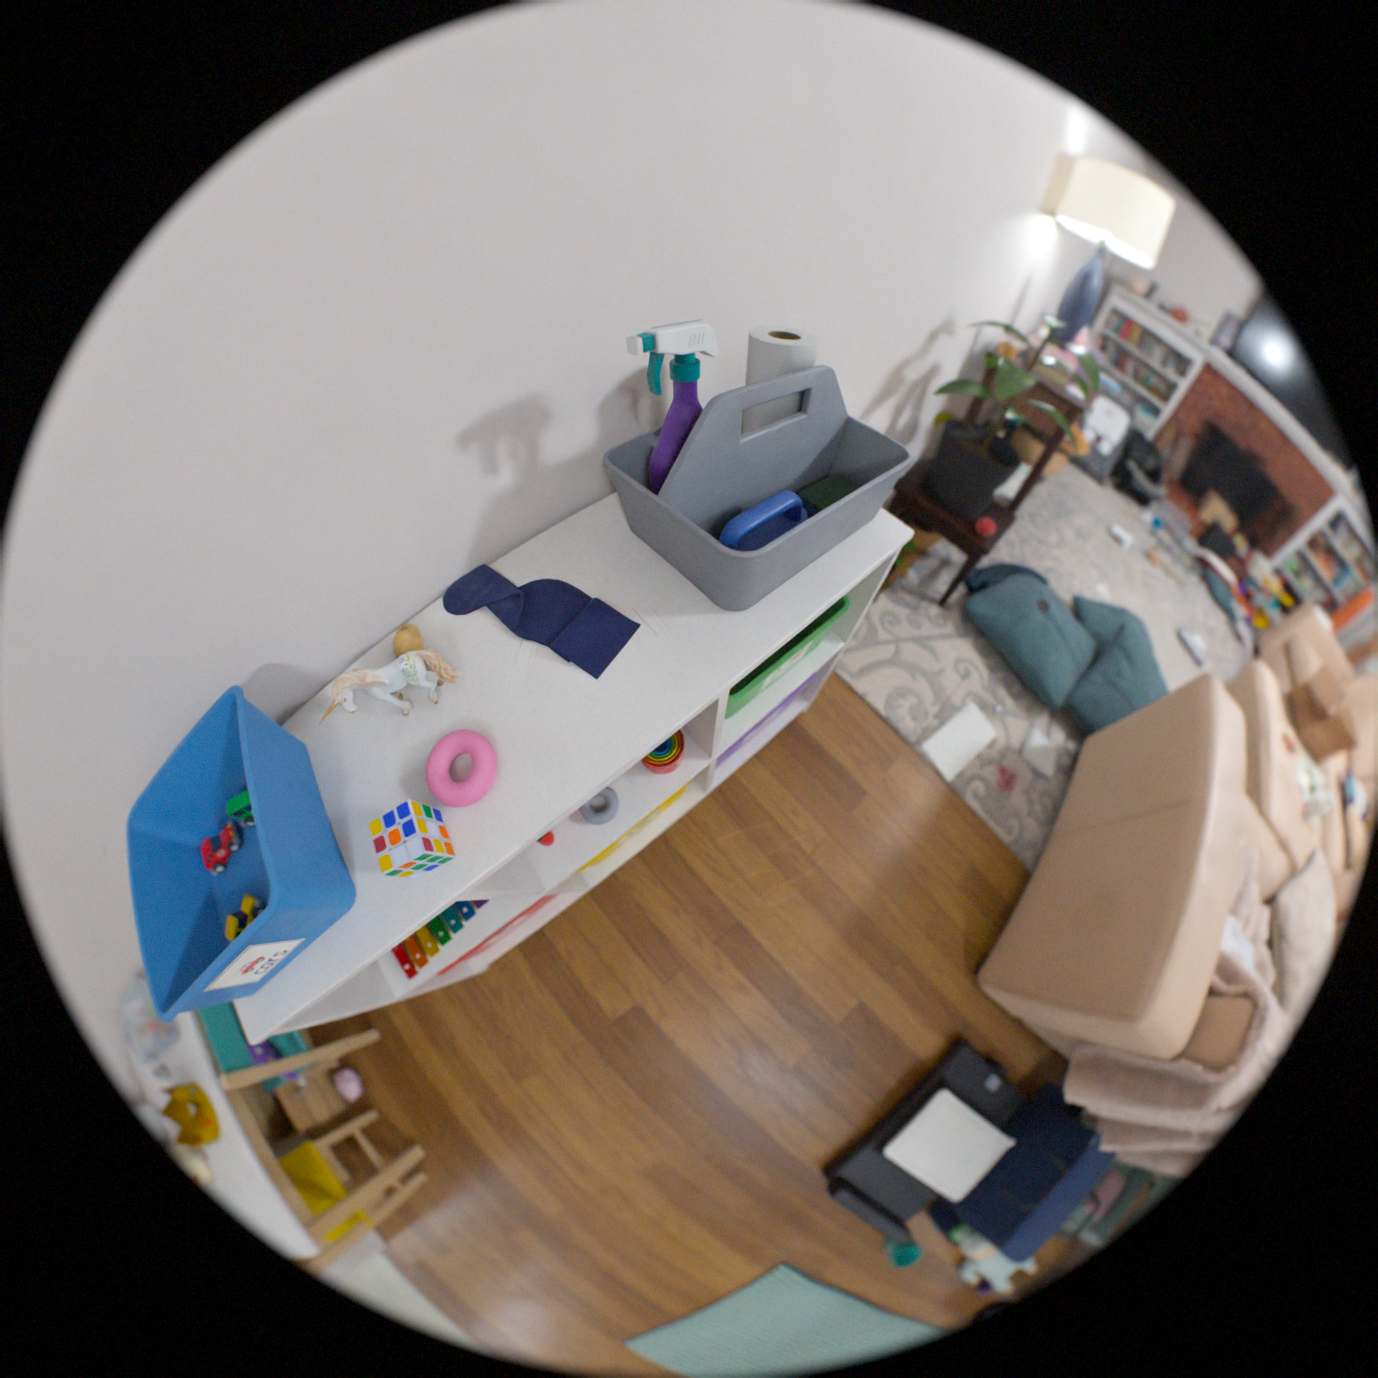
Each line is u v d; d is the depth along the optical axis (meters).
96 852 0.204
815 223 0.393
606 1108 0.682
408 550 0.438
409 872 0.316
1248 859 0.396
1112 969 0.404
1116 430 1.716
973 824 0.994
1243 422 1.040
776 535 0.484
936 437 1.378
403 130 0.102
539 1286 0.346
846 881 0.949
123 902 0.258
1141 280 1.149
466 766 0.394
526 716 0.420
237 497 0.238
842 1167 0.543
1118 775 0.737
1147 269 1.040
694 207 0.307
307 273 0.154
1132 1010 0.309
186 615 0.249
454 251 0.225
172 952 0.184
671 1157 0.615
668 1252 0.451
